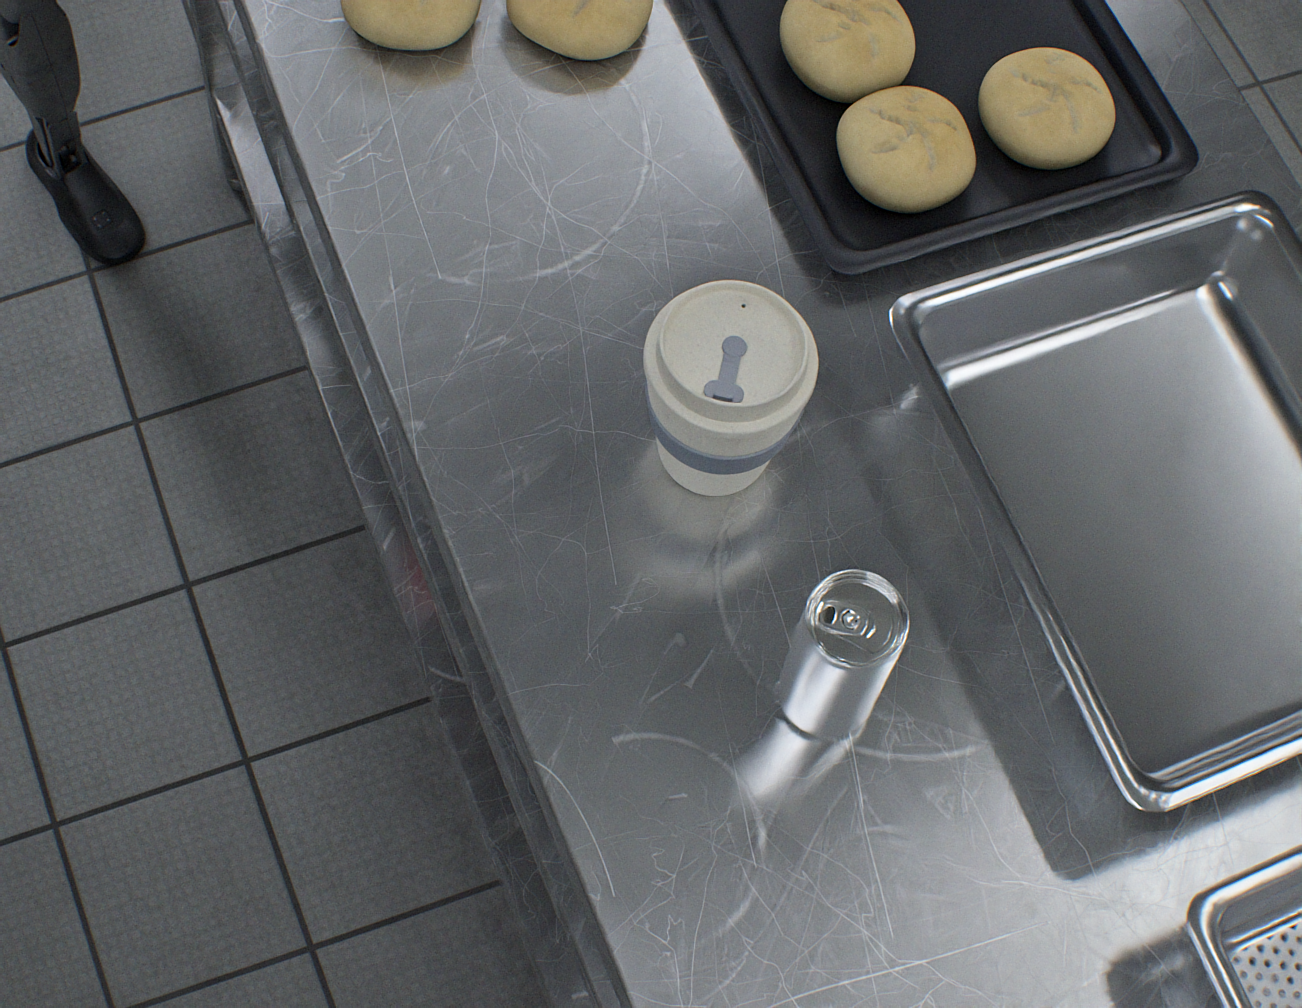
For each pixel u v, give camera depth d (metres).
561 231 1.228
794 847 1.072
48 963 1.877
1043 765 1.100
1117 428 1.192
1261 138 1.297
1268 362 1.217
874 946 1.051
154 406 2.142
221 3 1.736
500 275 1.212
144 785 1.962
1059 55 1.266
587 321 1.202
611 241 1.228
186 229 2.240
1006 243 1.246
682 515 1.152
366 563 2.080
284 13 1.289
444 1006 1.889
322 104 1.259
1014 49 1.311
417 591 1.855
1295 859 1.017
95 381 2.150
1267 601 1.149
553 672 1.106
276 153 1.670
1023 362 1.207
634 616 1.123
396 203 1.230
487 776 1.783
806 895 1.061
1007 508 1.096
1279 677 1.129
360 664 2.032
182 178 2.269
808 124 1.272
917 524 1.159
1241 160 1.288
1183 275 1.226
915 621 1.133
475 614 1.119
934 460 1.177
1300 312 1.184
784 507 1.158
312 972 1.894
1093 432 1.189
